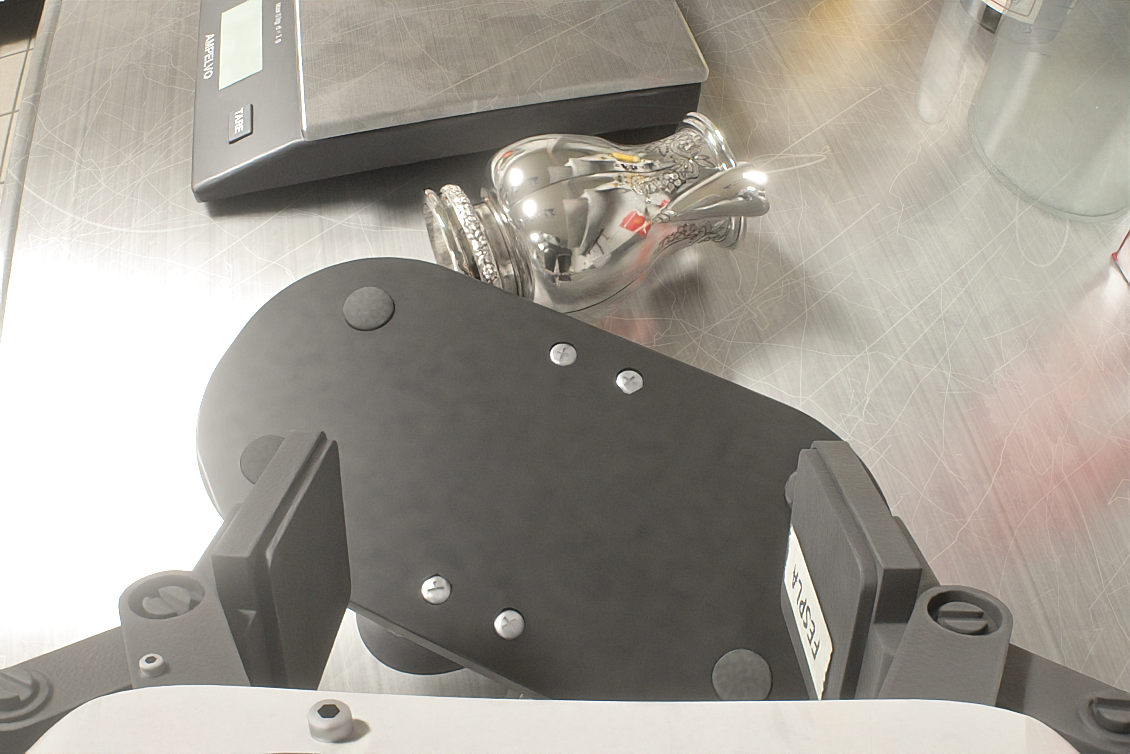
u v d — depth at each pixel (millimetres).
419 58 402
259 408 189
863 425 361
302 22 416
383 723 77
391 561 174
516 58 403
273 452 184
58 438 350
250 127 404
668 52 407
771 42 476
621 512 180
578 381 195
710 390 194
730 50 472
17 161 429
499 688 307
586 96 402
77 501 337
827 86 460
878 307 390
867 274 398
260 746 72
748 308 388
